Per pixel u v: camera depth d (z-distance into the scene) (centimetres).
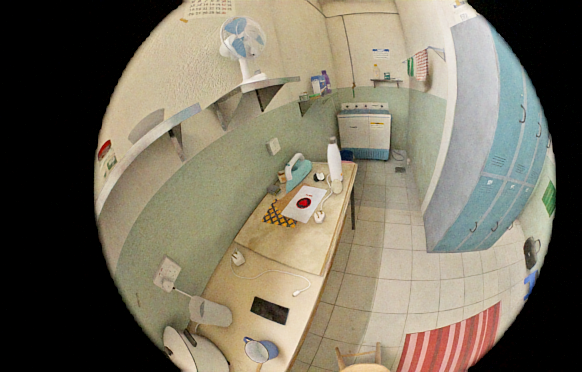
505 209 42.6
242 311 34.6
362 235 135.2
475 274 64.0
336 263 117.6
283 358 20.9
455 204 69.3
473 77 29.6
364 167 223.3
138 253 13.2
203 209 47.2
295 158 85.1
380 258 112.9
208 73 35.1
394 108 205.6
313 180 88.4
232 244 60.4
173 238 31.5
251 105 65.9
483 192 48.1
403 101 191.4
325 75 128.3
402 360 35.3
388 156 218.9
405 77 162.6
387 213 149.3
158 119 16.0
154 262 19.7
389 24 104.5
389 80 166.7
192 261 38.3
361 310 81.2
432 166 115.5
